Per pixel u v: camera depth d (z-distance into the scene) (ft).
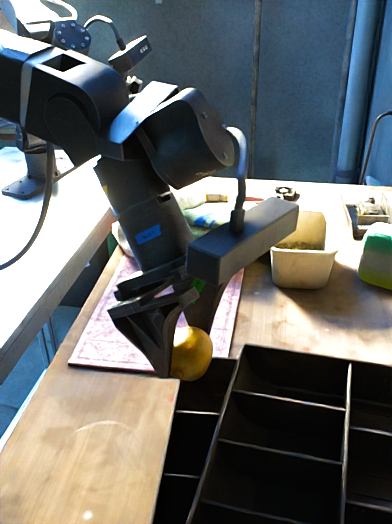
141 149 1.537
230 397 1.585
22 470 1.759
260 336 2.305
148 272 1.538
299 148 6.830
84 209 3.424
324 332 2.321
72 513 1.629
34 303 2.595
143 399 2.012
